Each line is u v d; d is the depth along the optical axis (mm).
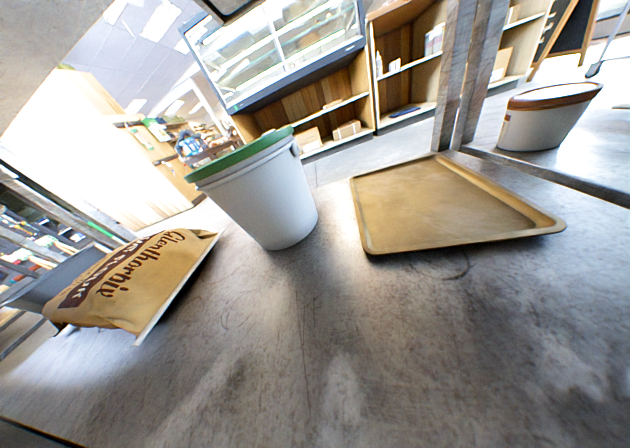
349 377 164
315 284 269
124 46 3344
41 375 340
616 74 872
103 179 1861
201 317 304
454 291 189
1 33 240
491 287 177
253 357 214
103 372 283
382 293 218
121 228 708
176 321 320
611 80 837
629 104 290
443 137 437
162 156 1920
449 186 329
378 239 290
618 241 160
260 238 350
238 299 306
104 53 3193
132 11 2834
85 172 1789
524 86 1257
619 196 200
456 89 363
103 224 652
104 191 1982
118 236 702
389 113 1818
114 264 391
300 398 165
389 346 172
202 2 248
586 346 120
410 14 1192
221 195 259
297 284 283
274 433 151
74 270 637
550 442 97
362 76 1332
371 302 215
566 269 162
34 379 338
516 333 143
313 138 1622
